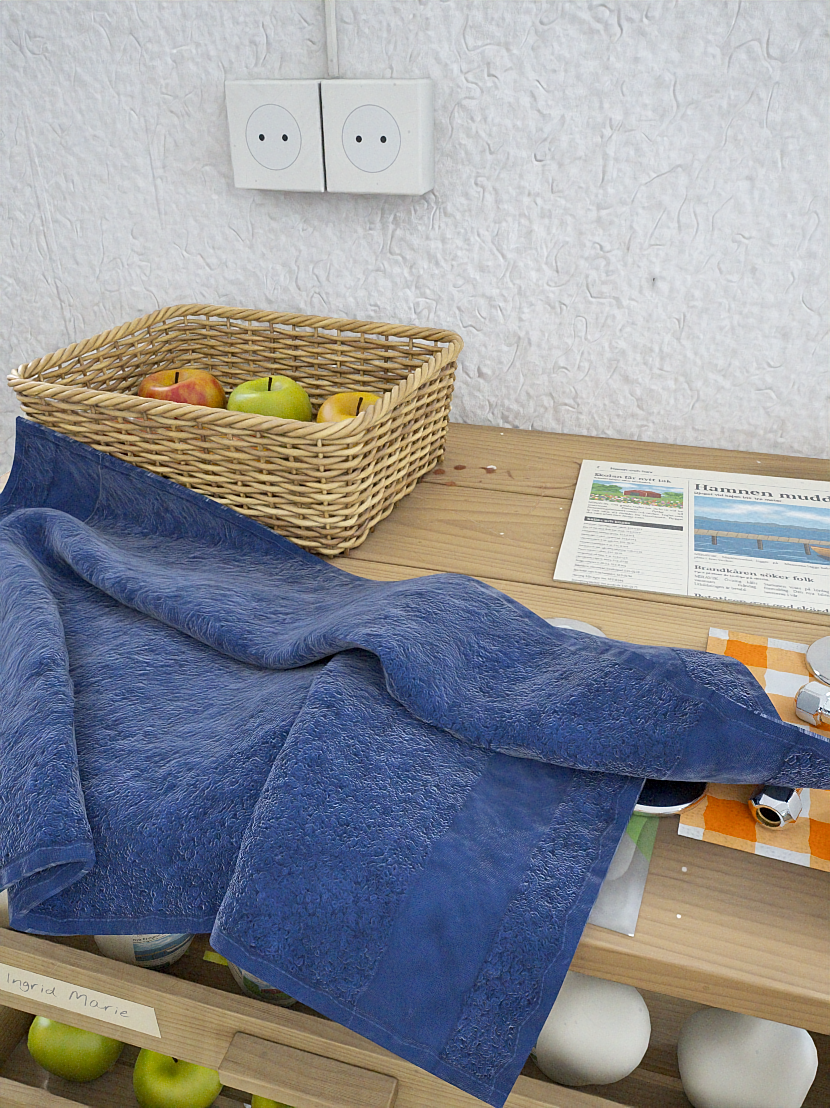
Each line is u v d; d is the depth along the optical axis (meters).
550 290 0.789
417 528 0.685
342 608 0.529
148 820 0.425
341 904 0.383
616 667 0.445
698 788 0.437
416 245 0.804
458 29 0.712
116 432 0.651
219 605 0.544
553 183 0.747
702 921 0.380
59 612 0.579
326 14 0.725
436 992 0.375
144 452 0.651
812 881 0.397
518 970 0.371
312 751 0.424
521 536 0.672
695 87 0.685
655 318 0.775
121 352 0.779
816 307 0.734
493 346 0.828
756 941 0.372
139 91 0.809
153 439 0.636
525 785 0.439
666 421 0.815
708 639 0.553
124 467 0.657
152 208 0.860
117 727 0.476
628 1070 0.511
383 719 0.451
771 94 0.673
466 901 0.383
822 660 0.522
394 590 0.514
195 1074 0.682
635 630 0.565
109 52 0.800
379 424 0.622
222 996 0.533
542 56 0.704
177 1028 0.551
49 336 0.964
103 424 0.706
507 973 0.371
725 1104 0.503
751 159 0.697
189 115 0.807
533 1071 0.560
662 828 0.425
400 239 0.806
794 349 0.755
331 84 0.721
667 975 0.368
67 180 0.871
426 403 0.699
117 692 0.500
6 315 0.967
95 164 0.855
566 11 0.685
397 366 0.783
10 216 0.908
